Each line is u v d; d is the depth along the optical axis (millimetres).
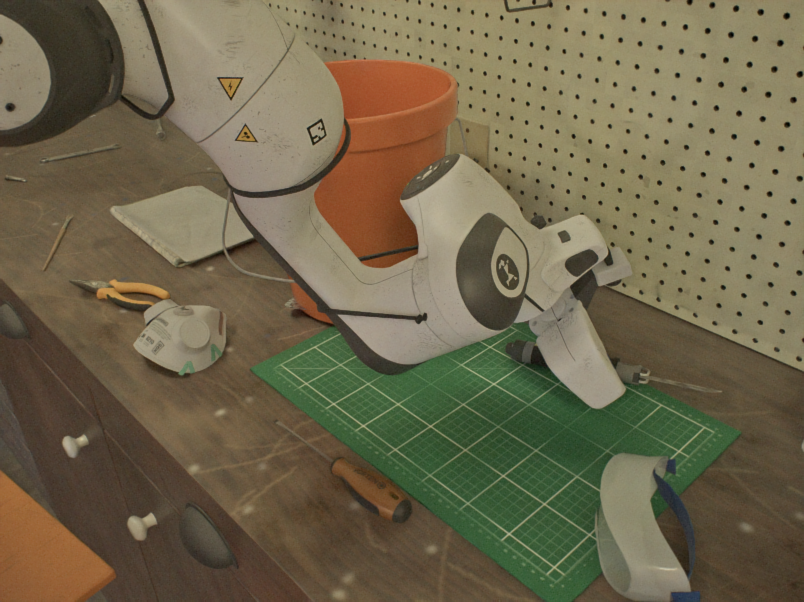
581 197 992
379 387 853
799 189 779
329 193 835
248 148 537
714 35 782
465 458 755
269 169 552
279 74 521
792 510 691
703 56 824
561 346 743
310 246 658
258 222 620
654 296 967
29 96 439
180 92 512
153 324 897
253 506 714
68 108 459
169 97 499
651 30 831
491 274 636
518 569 642
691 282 918
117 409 873
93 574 742
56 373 1082
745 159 809
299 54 536
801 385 839
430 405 824
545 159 1012
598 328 944
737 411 807
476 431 787
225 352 924
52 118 456
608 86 898
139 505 1010
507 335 930
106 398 893
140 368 902
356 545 672
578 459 749
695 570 640
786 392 830
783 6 723
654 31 829
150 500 949
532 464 745
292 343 936
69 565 752
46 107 448
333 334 943
